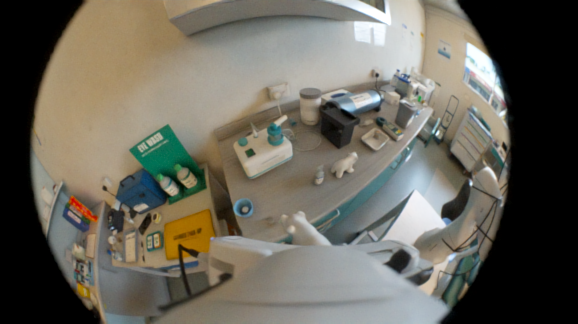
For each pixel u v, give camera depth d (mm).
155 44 316
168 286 719
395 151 465
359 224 1013
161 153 531
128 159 537
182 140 655
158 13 226
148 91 424
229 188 499
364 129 598
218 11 223
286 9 328
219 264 82
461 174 701
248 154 467
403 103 485
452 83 660
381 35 625
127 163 545
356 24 537
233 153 632
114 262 286
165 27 289
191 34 367
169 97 495
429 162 1148
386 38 655
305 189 446
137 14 167
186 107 564
